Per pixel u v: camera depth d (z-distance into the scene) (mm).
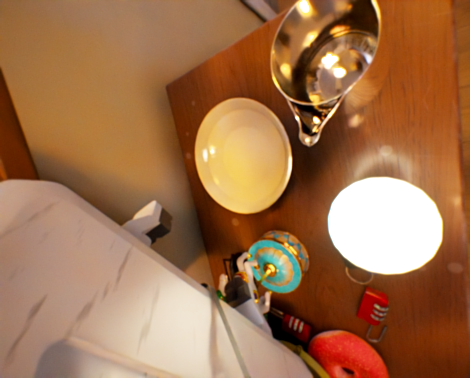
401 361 240
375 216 120
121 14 312
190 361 67
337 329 275
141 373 55
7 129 93
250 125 269
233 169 301
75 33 263
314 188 248
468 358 204
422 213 116
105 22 293
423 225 115
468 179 737
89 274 56
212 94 296
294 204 267
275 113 253
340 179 230
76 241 58
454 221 186
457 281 195
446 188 184
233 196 298
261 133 264
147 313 64
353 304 255
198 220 377
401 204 119
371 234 121
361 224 124
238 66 265
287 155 228
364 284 242
